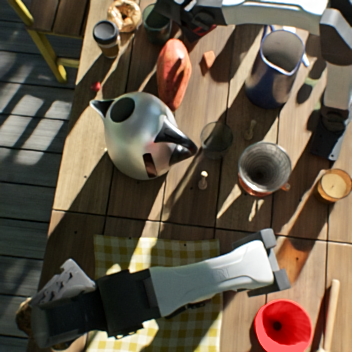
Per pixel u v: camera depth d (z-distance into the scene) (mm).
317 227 1152
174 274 647
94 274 1139
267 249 769
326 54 864
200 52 1276
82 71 1271
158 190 1185
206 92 1247
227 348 1090
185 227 1160
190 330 1101
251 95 1207
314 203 1167
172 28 1296
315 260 1133
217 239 1150
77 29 1627
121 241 1155
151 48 1283
